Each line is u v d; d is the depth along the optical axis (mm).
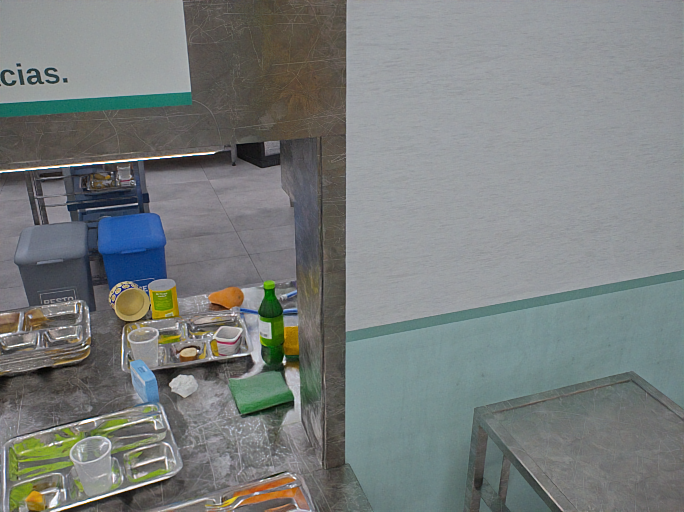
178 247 4590
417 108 1069
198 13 893
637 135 1244
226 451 1357
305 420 1396
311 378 1289
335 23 960
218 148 1029
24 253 2930
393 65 1025
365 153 1070
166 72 906
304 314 1271
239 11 909
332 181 1060
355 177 1081
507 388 1401
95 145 916
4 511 1170
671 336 1514
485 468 1480
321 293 1145
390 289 1195
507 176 1182
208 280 4109
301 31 949
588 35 1121
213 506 1194
